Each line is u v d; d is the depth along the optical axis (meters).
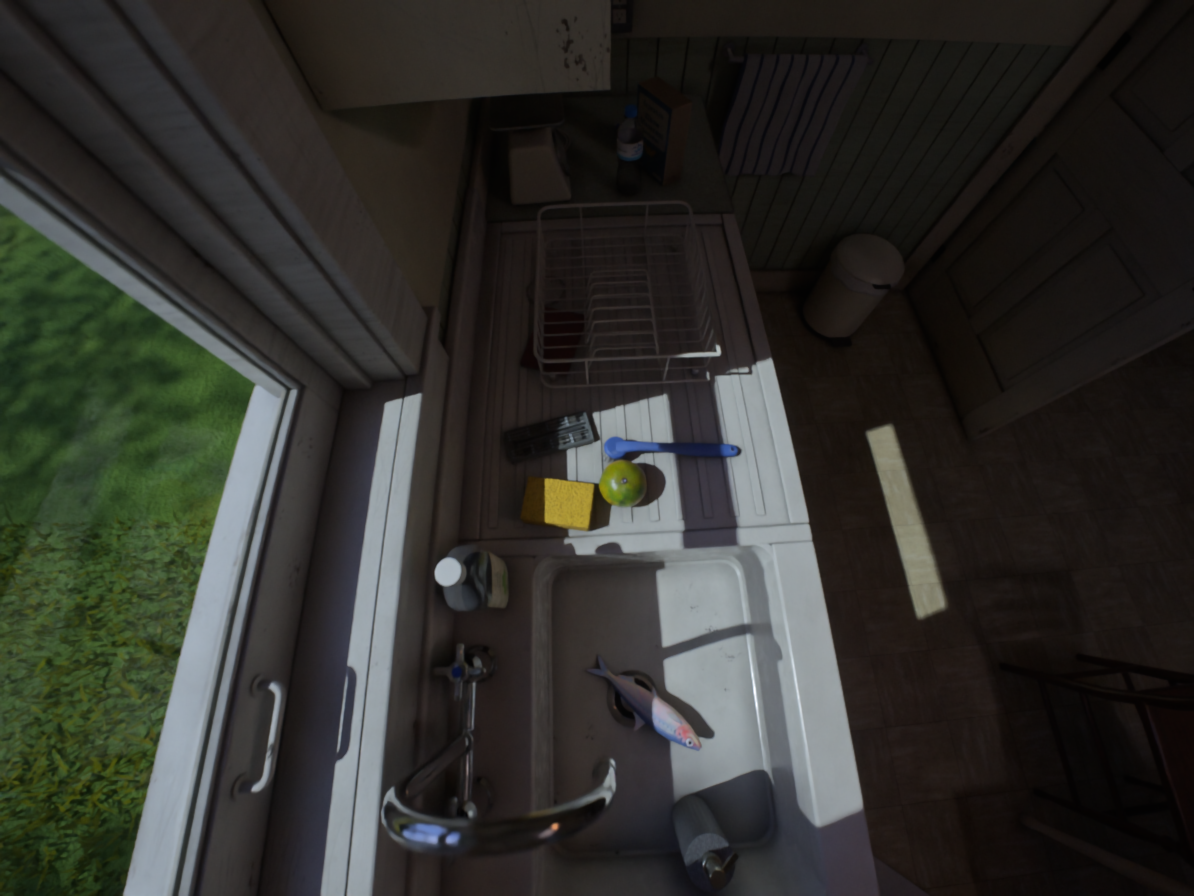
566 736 0.773
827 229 1.739
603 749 0.764
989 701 1.371
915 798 1.271
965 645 1.443
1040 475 1.684
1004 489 1.664
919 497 1.660
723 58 1.157
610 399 0.830
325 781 0.416
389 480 0.545
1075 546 1.567
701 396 0.829
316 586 0.494
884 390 1.851
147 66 0.239
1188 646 1.411
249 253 0.375
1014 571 1.537
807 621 0.662
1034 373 1.445
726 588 0.873
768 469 0.770
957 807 1.256
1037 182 1.377
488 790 0.573
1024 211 1.429
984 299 1.633
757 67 1.112
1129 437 1.743
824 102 1.206
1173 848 0.900
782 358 1.921
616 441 0.755
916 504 1.649
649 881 0.619
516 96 0.892
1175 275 1.022
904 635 1.464
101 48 0.228
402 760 0.486
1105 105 1.141
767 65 1.109
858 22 1.074
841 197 1.595
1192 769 0.917
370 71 0.380
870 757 1.321
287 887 0.380
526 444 0.782
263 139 0.308
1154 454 1.710
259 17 0.324
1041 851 1.199
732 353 0.863
